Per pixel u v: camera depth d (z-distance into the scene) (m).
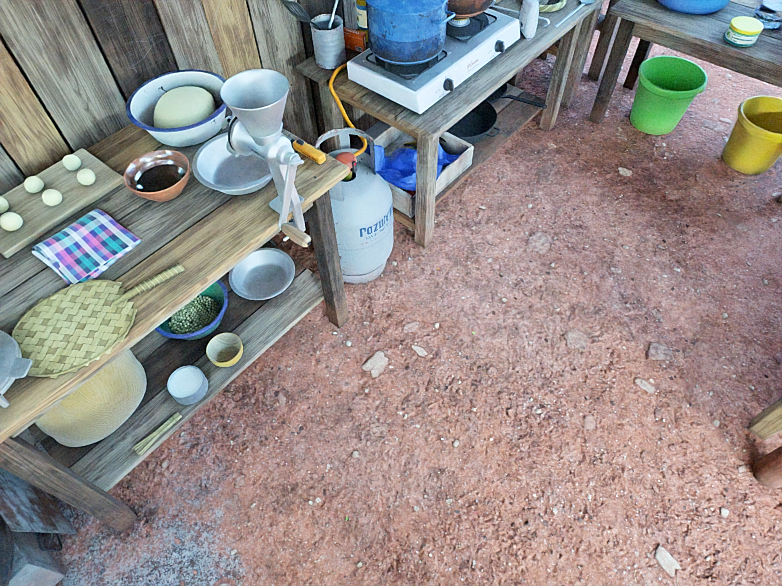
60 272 1.226
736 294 2.045
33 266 1.247
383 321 2.013
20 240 1.272
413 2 1.565
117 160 1.459
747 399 1.797
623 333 1.957
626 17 2.197
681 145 2.549
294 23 1.919
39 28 1.325
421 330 1.986
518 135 2.624
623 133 2.609
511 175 2.460
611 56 2.389
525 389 1.836
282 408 1.821
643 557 1.525
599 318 1.997
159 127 1.448
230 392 1.859
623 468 1.673
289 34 1.928
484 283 2.104
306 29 1.973
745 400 1.795
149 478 1.696
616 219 2.284
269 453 1.730
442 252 2.203
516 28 1.921
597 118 2.628
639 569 1.507
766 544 1.538
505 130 2.459
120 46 1.498
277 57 1.941
